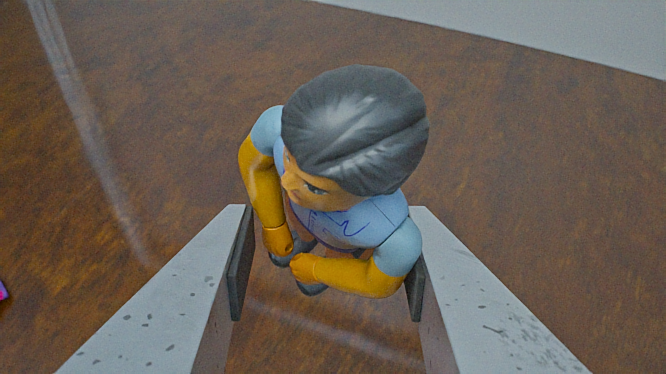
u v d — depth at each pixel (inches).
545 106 23.45
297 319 16.10
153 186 19.97
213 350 4.01
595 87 24.55
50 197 19.56
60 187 19.93
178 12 29.45
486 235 18.34
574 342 15.46
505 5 25.95
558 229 18.51
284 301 16.54
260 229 18.53
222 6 29.86
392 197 4.33
